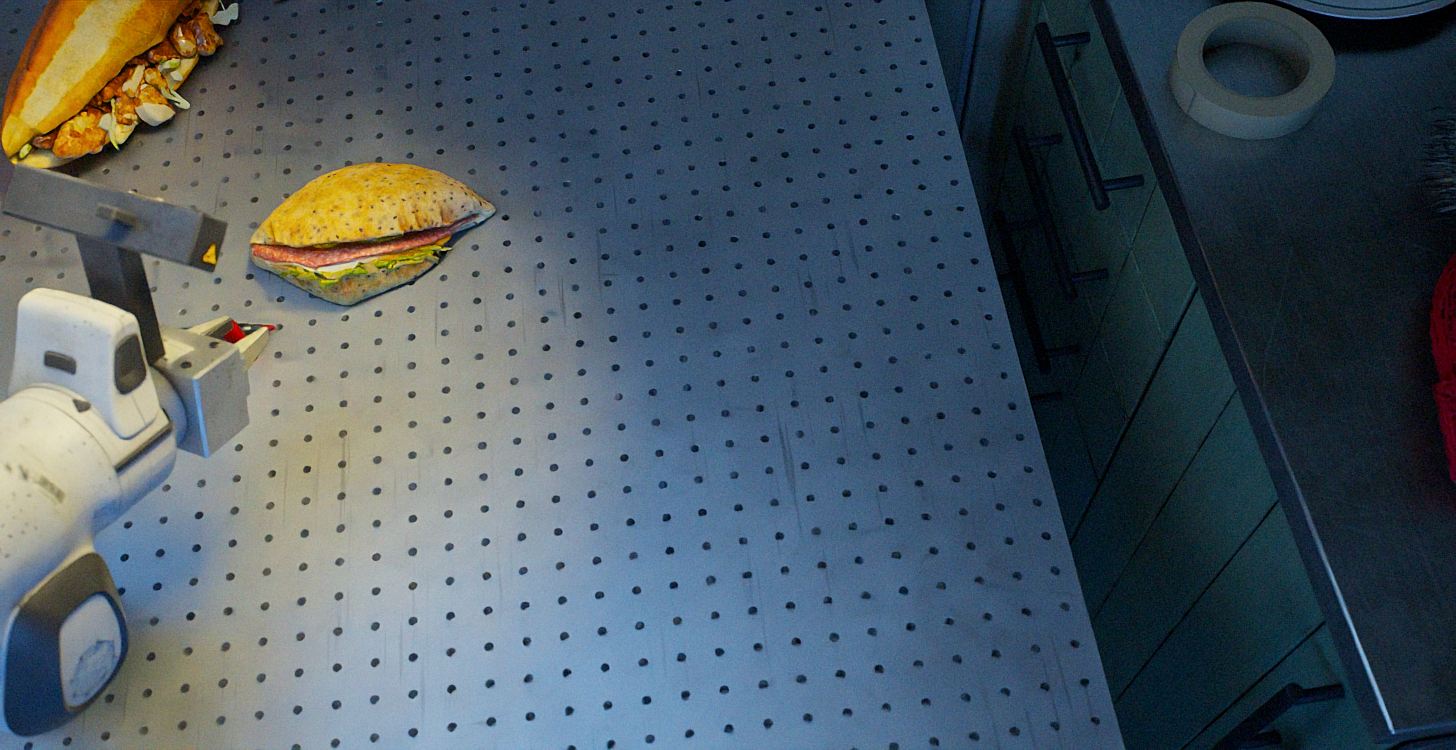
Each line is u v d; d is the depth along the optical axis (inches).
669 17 43.53
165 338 30.84
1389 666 29.93
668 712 32.37
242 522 35.63
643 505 35.09
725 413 36.58
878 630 33.03
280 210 38.29
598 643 33.33
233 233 40.37
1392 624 30.39
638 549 34.49
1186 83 37.23
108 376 27.44
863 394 36.55
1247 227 35.86
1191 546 42.27
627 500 35.20
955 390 36.16
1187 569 42.96
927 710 31.99
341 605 34.29
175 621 34.37
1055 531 34.00
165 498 36.13
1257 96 37.98
